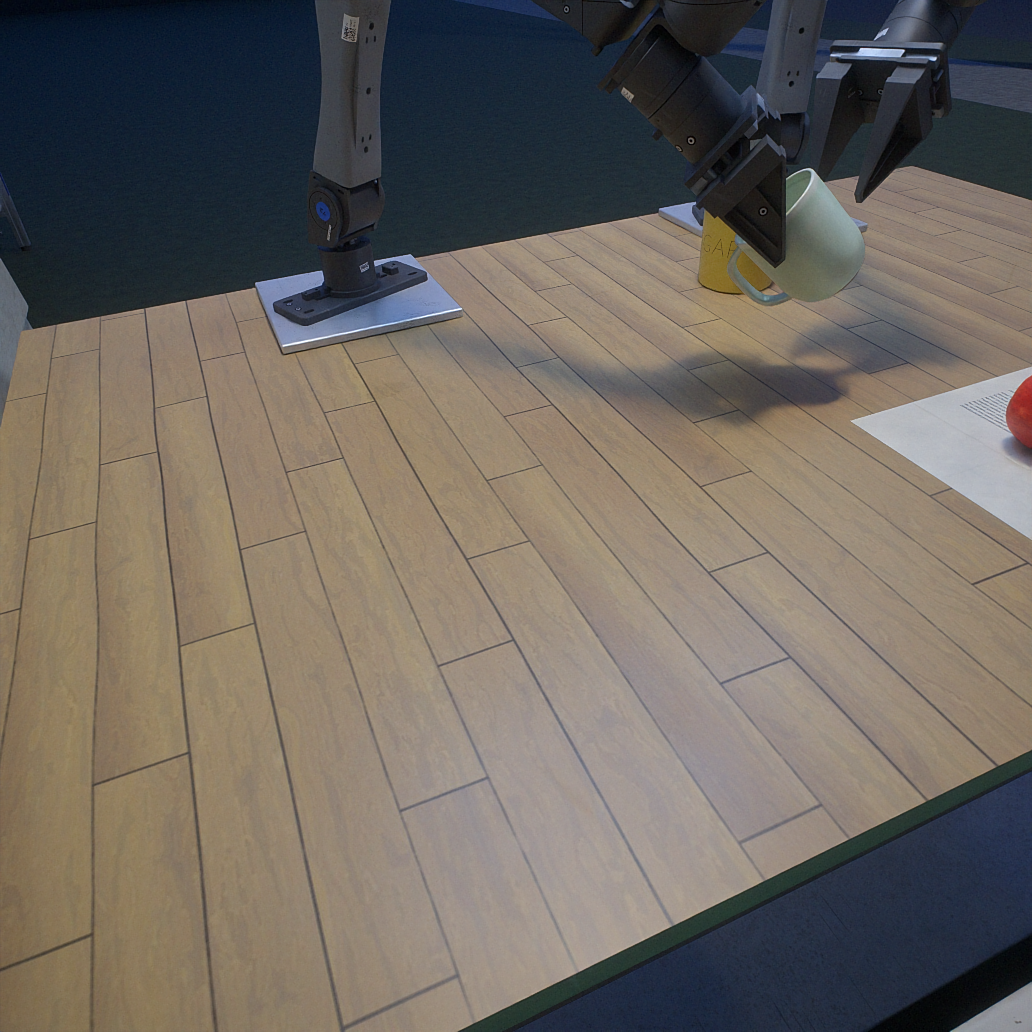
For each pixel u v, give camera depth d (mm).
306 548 611
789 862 396
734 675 493
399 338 908
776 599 545
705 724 465
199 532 633
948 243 1074
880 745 448
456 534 617
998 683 479
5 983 366
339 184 860
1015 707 465
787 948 991
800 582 557
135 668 519
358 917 384
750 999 947
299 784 444
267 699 494
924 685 480
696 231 1140
